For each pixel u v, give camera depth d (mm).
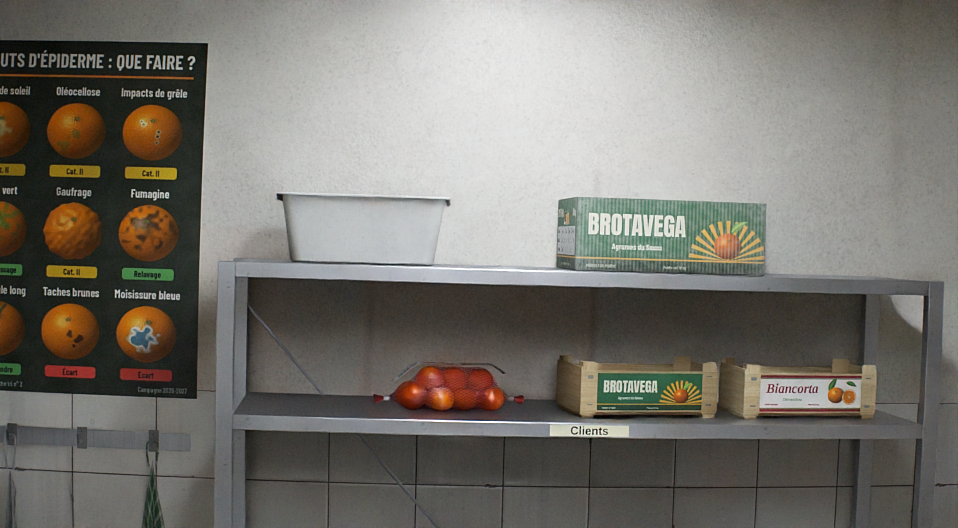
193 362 3525
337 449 3571
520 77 3616
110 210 3499
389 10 3578
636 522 3656
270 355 3552
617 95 3643
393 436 3586
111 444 3503
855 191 3715
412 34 3585
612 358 3647
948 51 3742
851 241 3715
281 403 3334
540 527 3629
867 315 3680
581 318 3638
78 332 3492
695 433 3205
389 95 3580
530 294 3623
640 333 3655
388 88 3580
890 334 3729
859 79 3714
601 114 3639
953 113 3745
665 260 3264
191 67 3519
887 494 3731
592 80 3636
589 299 3639
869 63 3717
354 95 3570
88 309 3495
